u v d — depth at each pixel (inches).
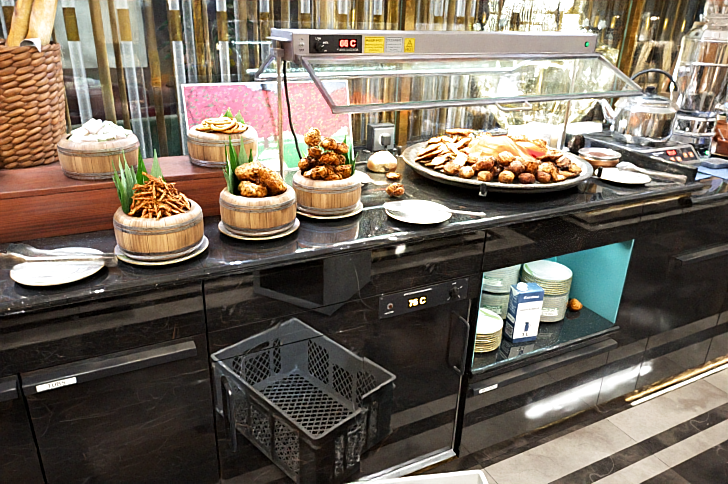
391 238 54.33
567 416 86.50
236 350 52.49
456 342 67.31
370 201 63.89
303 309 54.29
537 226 65.16
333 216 57.76
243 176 52.26
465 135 79.98
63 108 60.25
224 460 56.54
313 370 57.61
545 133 87.17
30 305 41.14
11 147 55.54
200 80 79.13
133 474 52.23
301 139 75.13
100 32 71.30
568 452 79.44
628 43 104.44
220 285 49.31
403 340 63.16
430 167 71.68
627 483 74.53
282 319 53.60
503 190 64.63
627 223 72.74
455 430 73.20
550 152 75.63
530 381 75.52
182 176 55.16
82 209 52.12
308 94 74.84
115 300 45.50
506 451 79.26
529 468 76.45
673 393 92.54
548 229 66.22
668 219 76.59
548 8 132.76
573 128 98.51
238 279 49.91
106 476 51.00
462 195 66.96
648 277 79.45
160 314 47.72
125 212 46.71
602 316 81.47
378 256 56.14
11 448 45.99
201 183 56.35
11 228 49.98
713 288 88.94
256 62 84.77
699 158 87.91
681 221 78.18
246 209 50.41
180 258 47.22
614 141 89.20
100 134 52.45
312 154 57.96
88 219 52.68
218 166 57.06
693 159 87.22
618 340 81.78
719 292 90.28
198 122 69.29
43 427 46.59
